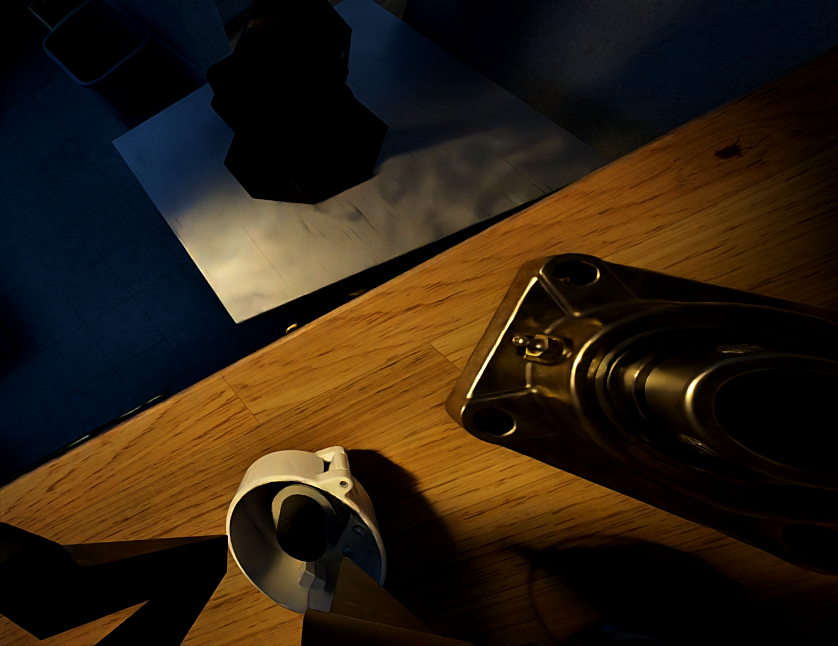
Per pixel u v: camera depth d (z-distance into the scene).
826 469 0.077
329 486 0.107
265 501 0.130
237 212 0.401
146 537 0.166
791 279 0.114
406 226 0.337
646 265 0.127
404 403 0.143
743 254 0.119
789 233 0.117
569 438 0.114
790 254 0.116
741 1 0.210
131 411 0.608
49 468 0.192
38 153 1.585
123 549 0.069
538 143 0.315
